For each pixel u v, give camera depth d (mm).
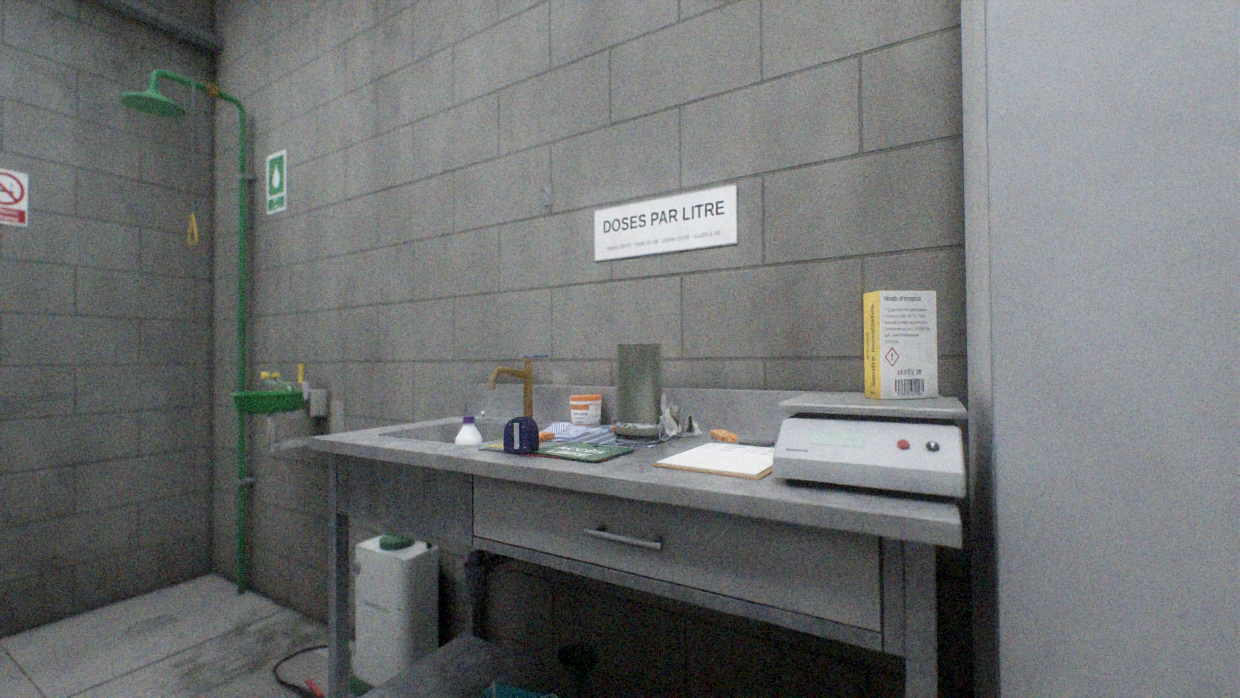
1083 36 723
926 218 1236
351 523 2428
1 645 2377
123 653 2295
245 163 2914
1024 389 753
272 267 2829
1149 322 686
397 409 2260
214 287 3192
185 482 3064
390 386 2287
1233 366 646
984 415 877
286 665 2190
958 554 1197
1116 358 702
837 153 1340
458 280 2069
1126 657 694
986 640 904
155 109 2612
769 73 1433
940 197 1222
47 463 2582
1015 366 759
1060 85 735
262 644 2365
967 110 1082
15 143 2506
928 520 695
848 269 1324
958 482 740
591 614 1723
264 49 2897
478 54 2022
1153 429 683
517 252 1908
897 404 894
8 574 2467
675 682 1563
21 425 2509
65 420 2639
